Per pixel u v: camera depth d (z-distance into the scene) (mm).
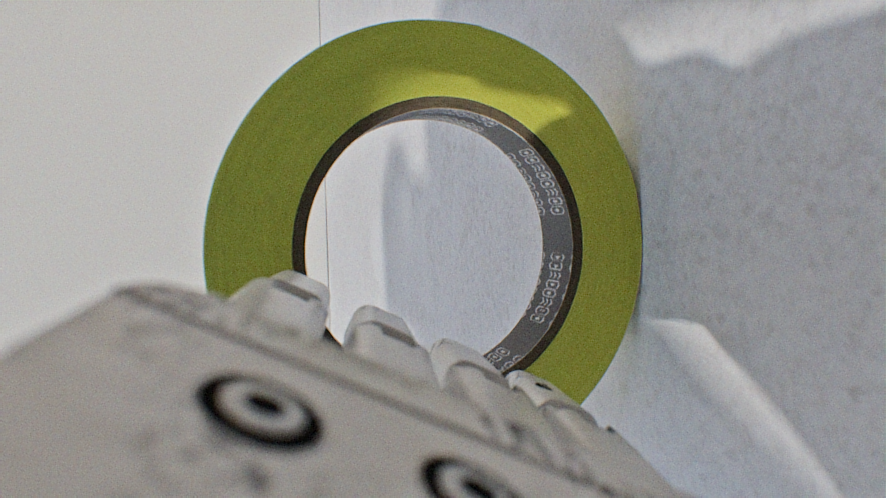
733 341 155
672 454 177
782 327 140
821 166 130
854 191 123
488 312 307
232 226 151
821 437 132
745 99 149
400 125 464
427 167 400
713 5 159
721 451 159
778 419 142
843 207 126
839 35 126
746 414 151
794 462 138
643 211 188
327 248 860
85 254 766
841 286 127
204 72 834
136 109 802
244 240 152
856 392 124
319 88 157
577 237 181
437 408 52
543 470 50
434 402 53
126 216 785
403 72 164
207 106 830
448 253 364
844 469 127
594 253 183
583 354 183
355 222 651
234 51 849
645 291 188
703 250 164
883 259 118
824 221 130
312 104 157
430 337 401
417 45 165
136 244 785
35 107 767
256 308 87
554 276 189
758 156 146
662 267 180
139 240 787
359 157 622
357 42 160
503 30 283
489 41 171
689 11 167
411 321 445
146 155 800
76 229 766
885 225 118
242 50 852
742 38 150
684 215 171
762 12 144
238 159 152
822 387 131
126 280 777
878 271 119
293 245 156
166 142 809
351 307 684
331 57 158
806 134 134
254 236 153
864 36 121
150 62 814
